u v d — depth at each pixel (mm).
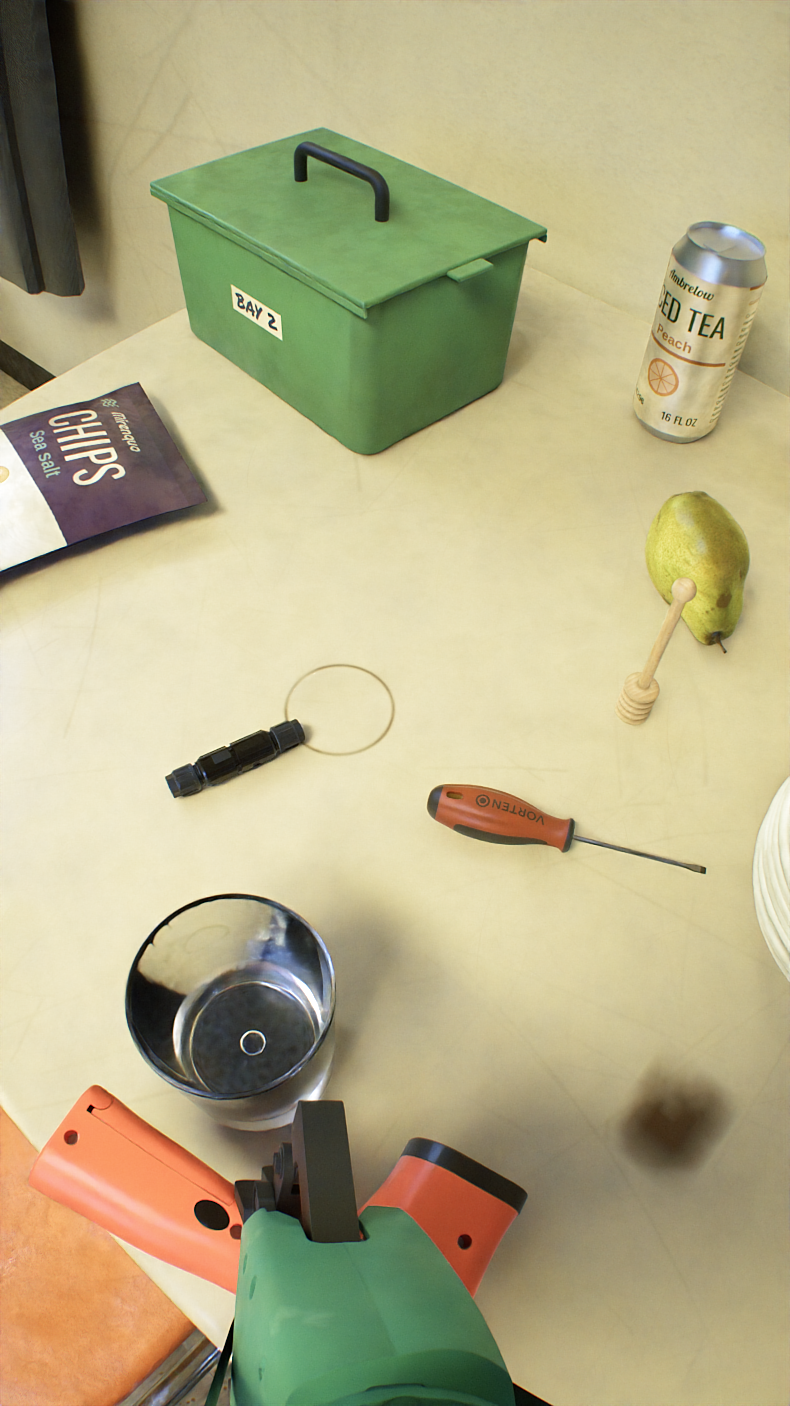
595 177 694
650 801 480
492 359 639
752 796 483
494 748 496
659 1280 349
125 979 418
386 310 525
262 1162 375
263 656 527
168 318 725
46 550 539
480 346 618
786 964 411
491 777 486
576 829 470
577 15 593
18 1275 561
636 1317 340
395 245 545
